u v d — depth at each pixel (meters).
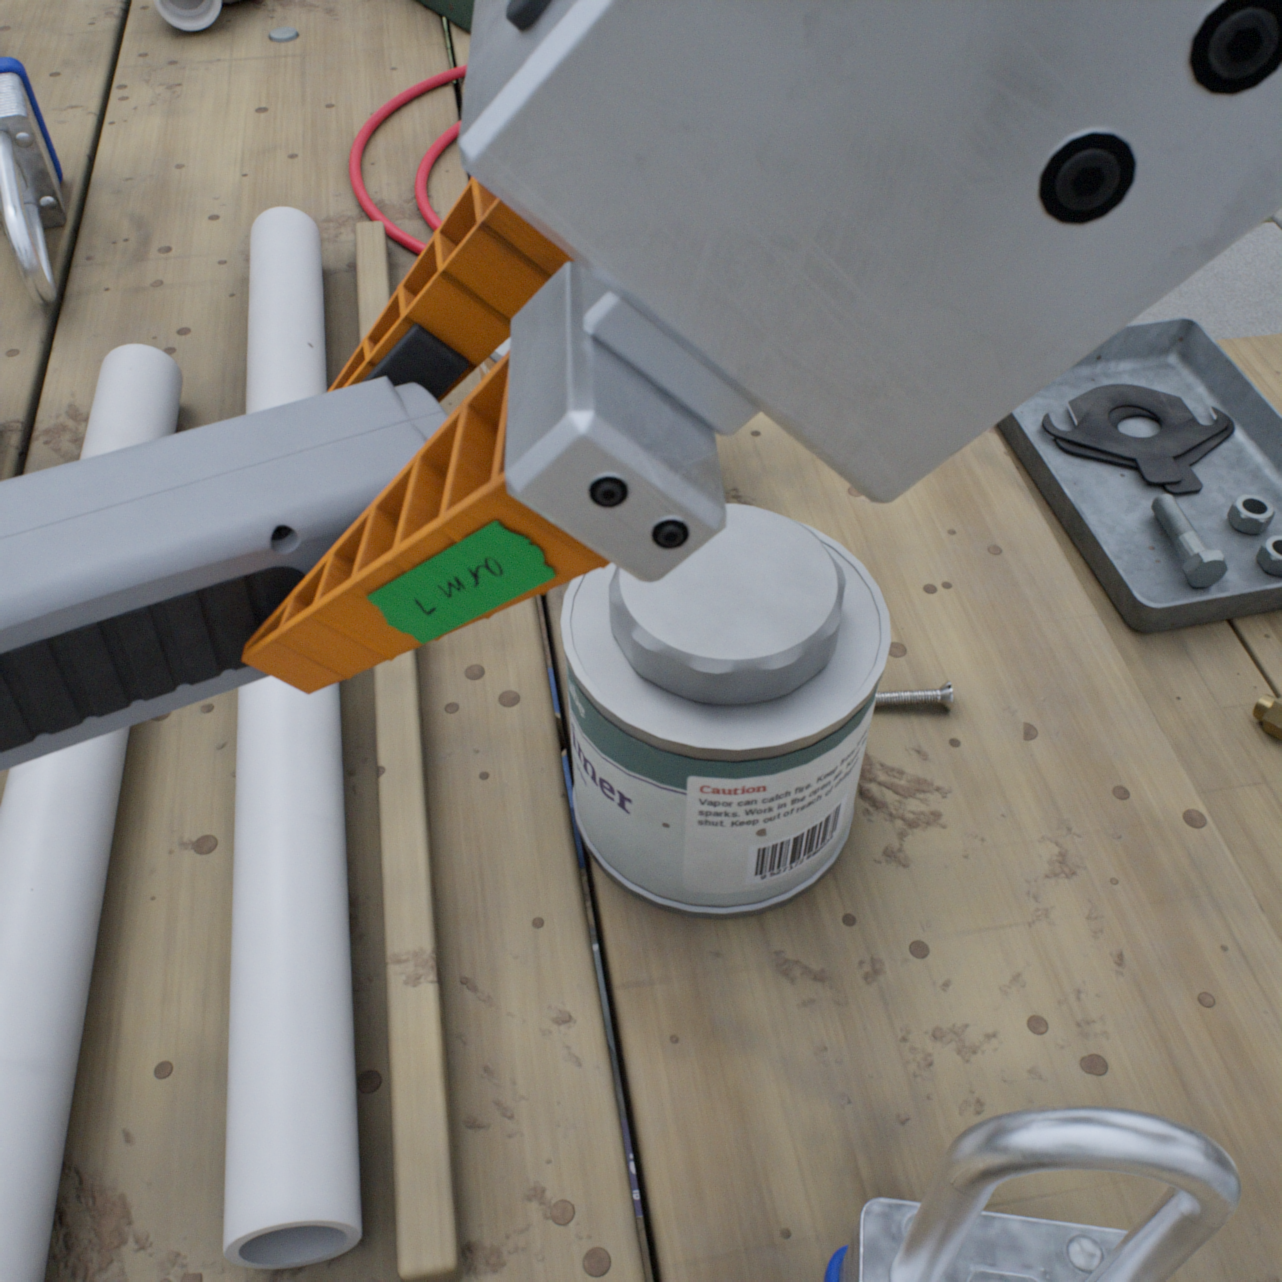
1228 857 0.330
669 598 0.276
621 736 0.276
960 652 0.376
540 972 0.307
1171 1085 0.289
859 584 0.298
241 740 0.327
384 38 0.655
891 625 0.383
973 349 0.122
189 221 0.535
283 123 0.593
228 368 0.467
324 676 0.165
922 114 0.106
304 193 0.551
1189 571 0.798
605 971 0.328
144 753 0.350
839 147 0.107
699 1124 0.283
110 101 0.608
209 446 0.168
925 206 0.112
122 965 0.308
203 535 0.158
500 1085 0.289
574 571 0.133
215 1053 0.293
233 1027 0.276
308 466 0.167
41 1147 0.260
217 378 0.463
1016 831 0.335
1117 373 0.960
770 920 0.317
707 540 0.123
